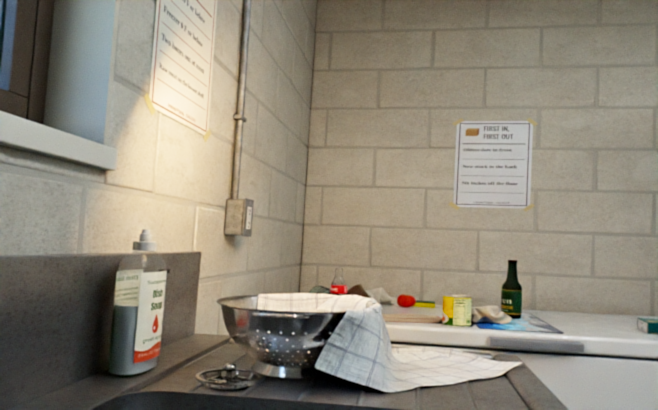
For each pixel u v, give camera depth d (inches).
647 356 57.95
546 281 87.02
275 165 72.99
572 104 88.71
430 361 38.43
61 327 27.43
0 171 24.93
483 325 63.96
